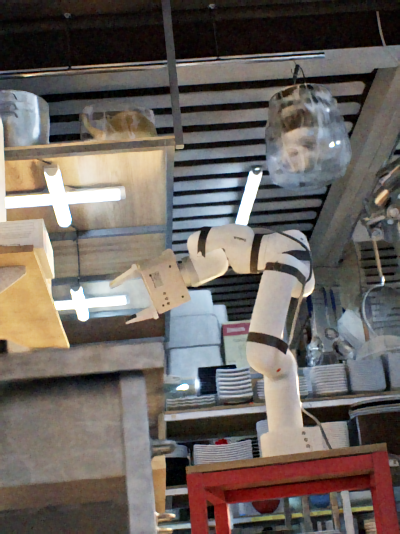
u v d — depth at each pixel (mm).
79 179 3713
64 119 4585
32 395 1410
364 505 5980
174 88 3528
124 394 1375
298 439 2137
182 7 3782
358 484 2326
